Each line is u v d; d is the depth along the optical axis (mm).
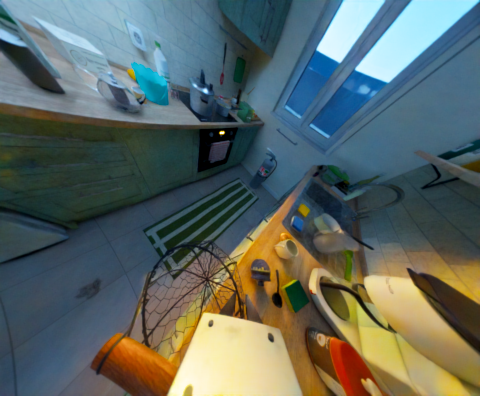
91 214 1107
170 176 1292
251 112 1469
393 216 925
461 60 1008
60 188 812
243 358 99
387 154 1257
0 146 629
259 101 1791
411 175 1169
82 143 719
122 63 990
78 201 922
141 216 1251
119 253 1048
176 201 1484
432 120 1104
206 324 121
